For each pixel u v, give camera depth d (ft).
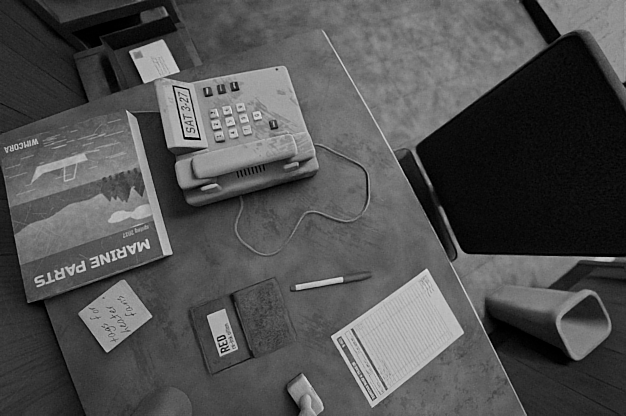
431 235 1.219
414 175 2.292
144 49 1.951
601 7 4.025
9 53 1.346
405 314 1.129
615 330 2.685
